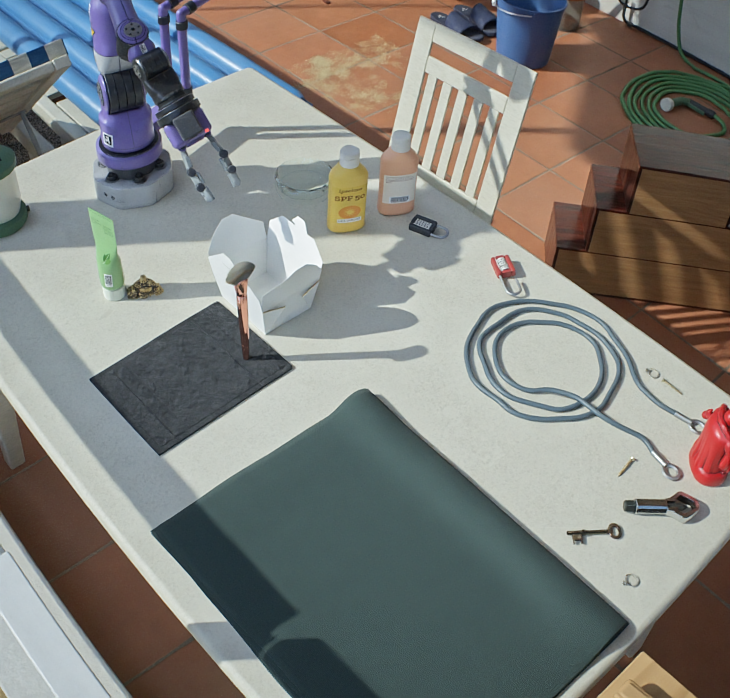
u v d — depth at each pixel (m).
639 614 1.095
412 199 1.587
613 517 1.194
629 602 1.106
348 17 3.625
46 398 1.278
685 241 2.369
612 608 1.088
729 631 1.846
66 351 1.342
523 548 1.129
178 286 1.451
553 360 1.385
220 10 3.629
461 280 1.496
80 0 2.863
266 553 1.125
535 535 1.171
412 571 1.119
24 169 1.650
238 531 1.143
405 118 2.096
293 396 1.309
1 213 1.478
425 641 1.054
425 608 1.084
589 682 1.032
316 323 1.411
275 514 1.164
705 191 2.242
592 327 1.439
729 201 2.254
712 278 2.451
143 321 1.394
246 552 1.123
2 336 1.356
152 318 1.399
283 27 3.539
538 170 2.948
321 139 1.751
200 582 1.090
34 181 1.625
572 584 1.098
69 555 1.895
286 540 1.139
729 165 2.252
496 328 1.425
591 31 3.690
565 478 1.235
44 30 2.688
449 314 1.440
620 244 2.406
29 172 1.644
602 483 1.232
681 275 2.458
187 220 1.564
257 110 1.813
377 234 1.564
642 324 2.483
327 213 1.546
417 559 1.131
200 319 1.398
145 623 1.801
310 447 1.238
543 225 2.752
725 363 2.399
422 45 1.984
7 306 1.400
